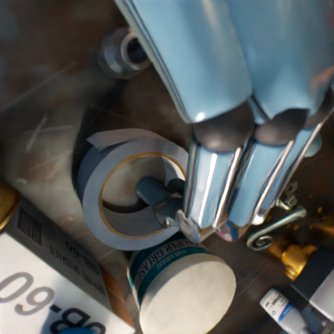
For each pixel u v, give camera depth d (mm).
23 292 177
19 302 178
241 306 437
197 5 53
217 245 356
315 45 70
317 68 72
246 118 62
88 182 197
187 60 56
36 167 219
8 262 166
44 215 236
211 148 67
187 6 53
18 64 190
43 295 185
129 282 290
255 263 412
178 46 56
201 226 94
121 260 292
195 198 87
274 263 437
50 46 195
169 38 56
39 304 186
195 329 271
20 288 175
